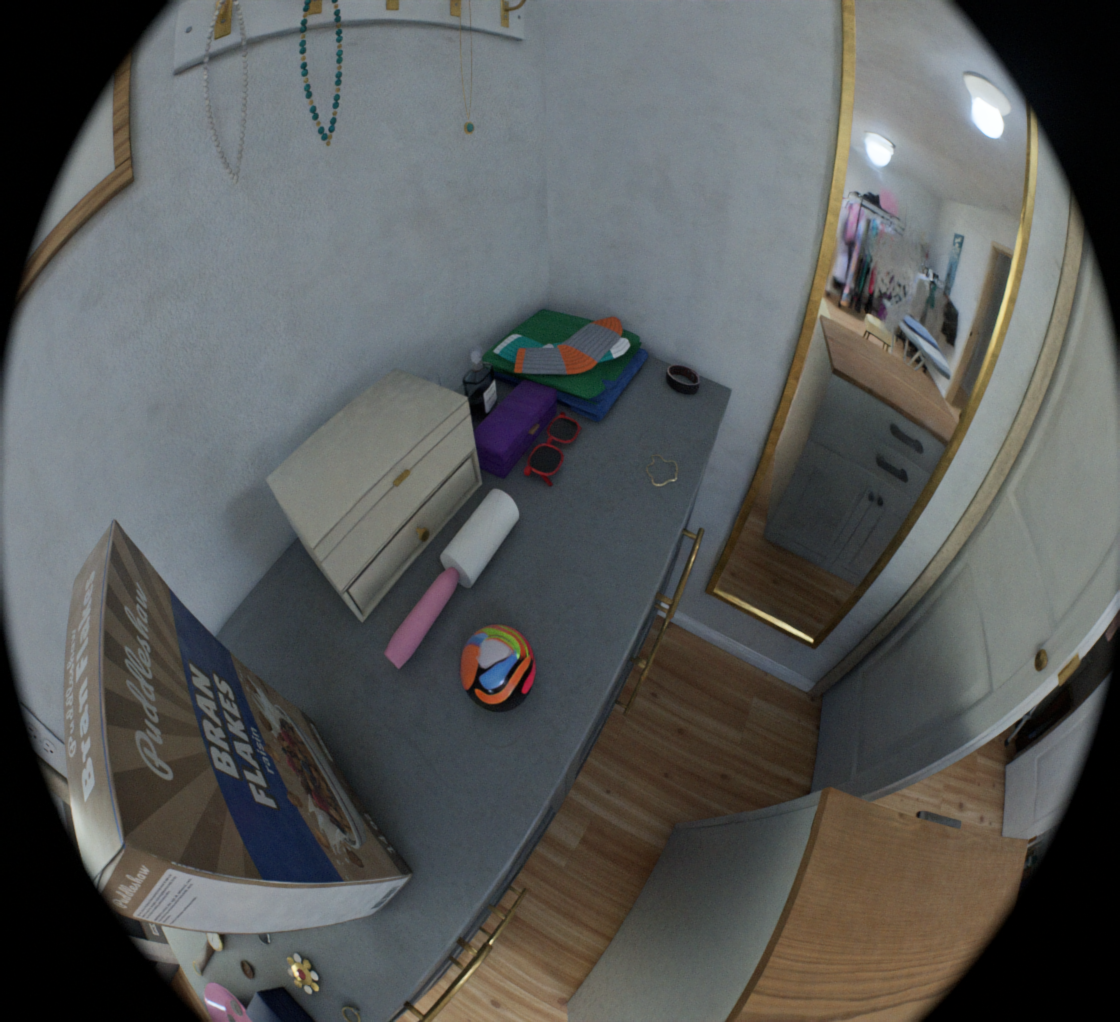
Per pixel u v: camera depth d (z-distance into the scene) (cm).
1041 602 17.7
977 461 39.2
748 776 91.9
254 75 14.4
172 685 9.5
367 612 38.4
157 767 5.2
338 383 46.2
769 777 90.2
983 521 41.4
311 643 35.6
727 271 59.9
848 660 86.8
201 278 22.0
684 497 50.4
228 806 8.4
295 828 12.7
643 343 80.0
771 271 54.6
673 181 55.2
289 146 24.2
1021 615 23.0
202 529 30.9
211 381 27.8
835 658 91.7
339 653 35.3
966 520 44.6
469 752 30.1
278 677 32.1
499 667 29.9
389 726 30.9
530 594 41.3
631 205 62.7
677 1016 19.8
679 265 64.9
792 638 99.5
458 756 29.7
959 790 55.8
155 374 20.1
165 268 17.0
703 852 55.0
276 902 7.5
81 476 11.9
